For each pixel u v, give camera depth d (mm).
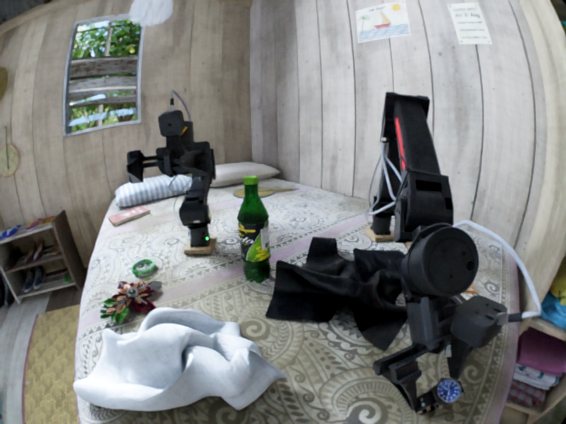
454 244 144
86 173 1147
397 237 234
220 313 366
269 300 404
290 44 1230
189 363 187
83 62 1657
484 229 134
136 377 183
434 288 140
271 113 1598
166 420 156
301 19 1075
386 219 602
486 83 457
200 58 1413
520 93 344
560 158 204
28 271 877
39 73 622
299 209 914
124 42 6495
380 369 164
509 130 442
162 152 362
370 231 651
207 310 370
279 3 1163
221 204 1015
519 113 380
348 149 1126
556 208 230
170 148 353
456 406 132
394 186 504
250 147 1943
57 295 893
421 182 232
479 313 119
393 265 391
